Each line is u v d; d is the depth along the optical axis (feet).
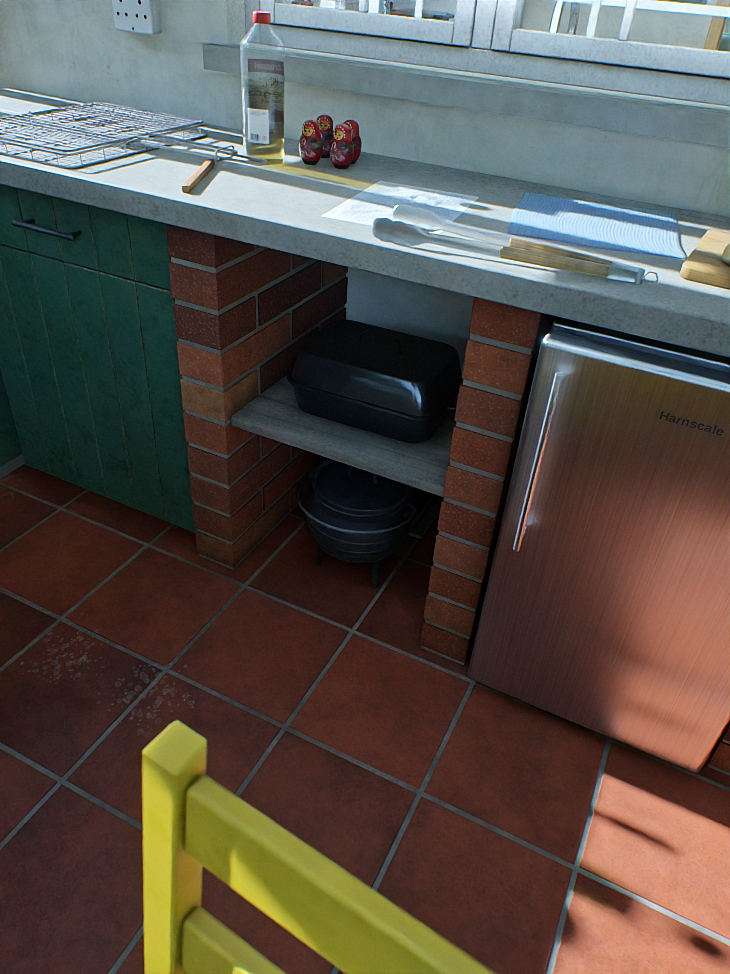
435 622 5.252
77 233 4.892
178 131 5.363
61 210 4.900
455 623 5.166
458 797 4.524
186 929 1.564
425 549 6.404
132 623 5.493
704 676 4.180
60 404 5.989
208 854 1.393
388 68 5.187
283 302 5.375
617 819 4.474
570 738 4.924
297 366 5.118
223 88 5.900
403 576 6.105
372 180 4.900
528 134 5.064
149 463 5.863
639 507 3.814
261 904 1.355
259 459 5.836
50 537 6.212
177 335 4.943
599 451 3.752
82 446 6.148
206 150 4.871
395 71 5.103
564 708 4.817
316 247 4.004
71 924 3.803
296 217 4.112
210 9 5.575
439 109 5.242
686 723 4.418
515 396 4.055
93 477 6.306
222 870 1.386
